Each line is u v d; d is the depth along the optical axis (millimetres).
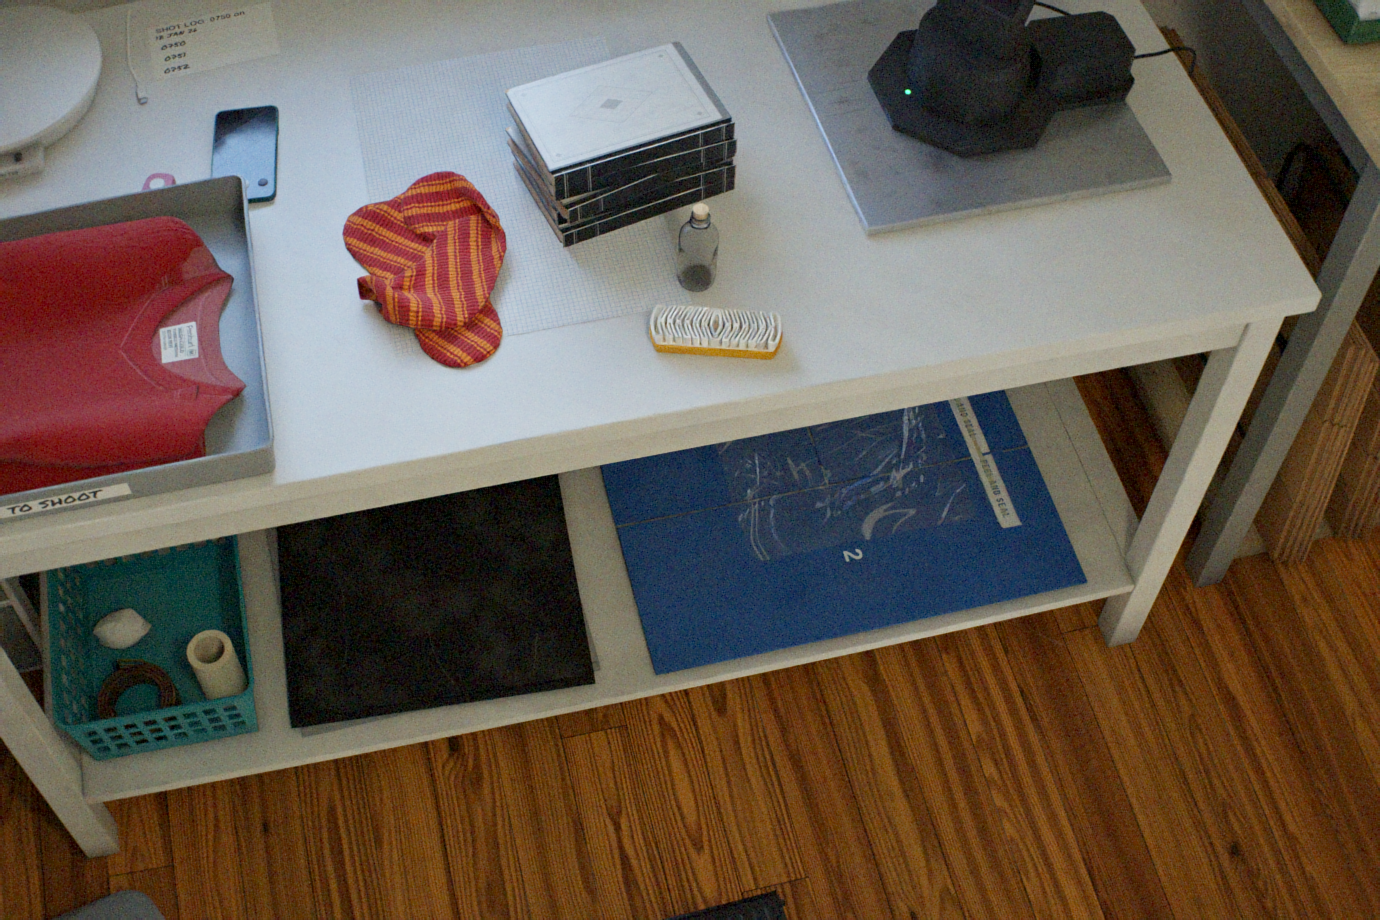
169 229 1667
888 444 2304
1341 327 1913
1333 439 2109
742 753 2230
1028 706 2273
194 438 1532
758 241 1732
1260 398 2272
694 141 1684
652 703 2272
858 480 2269
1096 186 1771
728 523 2227
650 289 1691
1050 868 2136
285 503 1613
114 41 1914
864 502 2249
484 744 2233
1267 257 1734
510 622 2131
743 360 1641
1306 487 2213
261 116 1825
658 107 1699
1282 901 2105
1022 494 2259
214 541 2204
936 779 2210
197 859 2127
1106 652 2323
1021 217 1759
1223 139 1838
